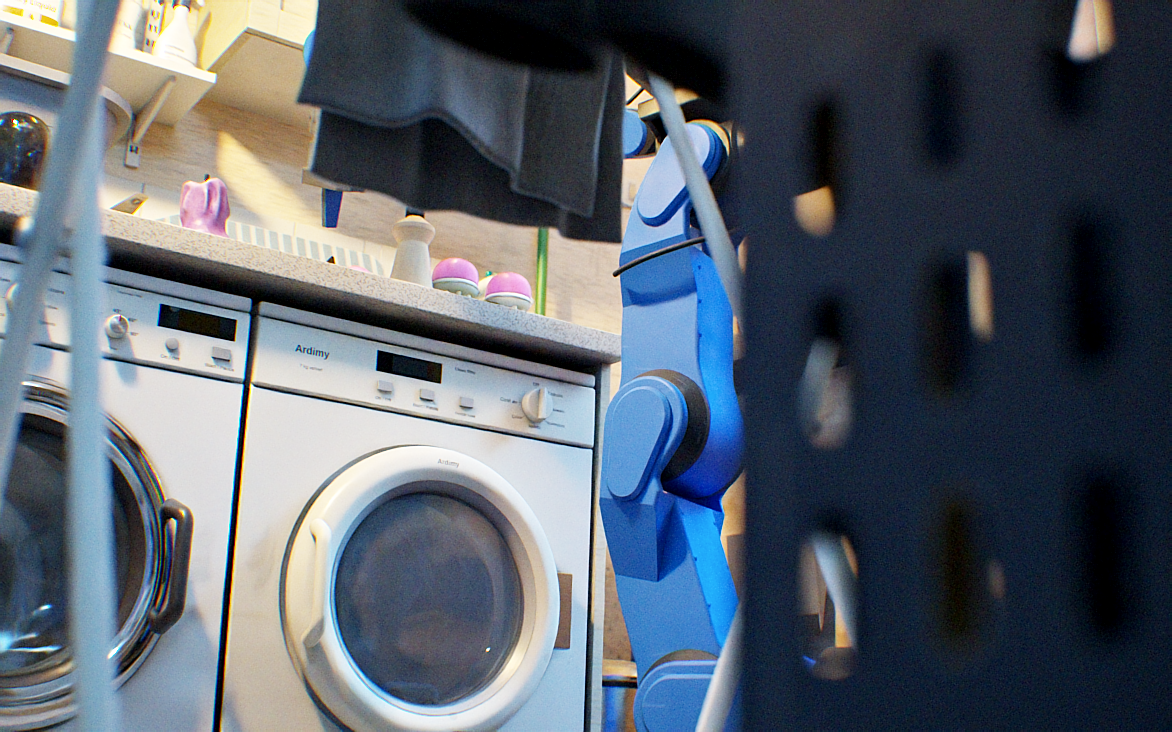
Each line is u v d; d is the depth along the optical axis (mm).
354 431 1960
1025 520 223
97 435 549
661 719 1511
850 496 256
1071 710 209
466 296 2142
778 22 298
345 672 1830
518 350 2207
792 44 293
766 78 298
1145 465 206
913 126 259
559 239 2993
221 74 2437
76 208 616
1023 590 221
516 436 2131
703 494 1713
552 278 2961
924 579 238
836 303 288
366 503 1903
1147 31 219
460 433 2068
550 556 2072
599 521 2192
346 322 1982
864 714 243
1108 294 385
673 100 1040
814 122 297
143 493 1709
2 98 1833
